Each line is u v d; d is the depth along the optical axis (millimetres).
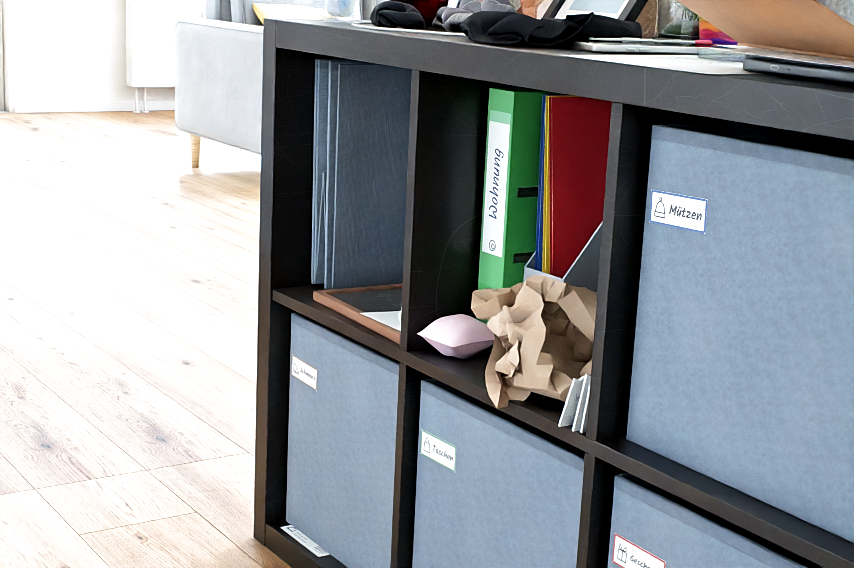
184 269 3782
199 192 5016
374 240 1944
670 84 1237
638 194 1333
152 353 2976
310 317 1854
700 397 1287
